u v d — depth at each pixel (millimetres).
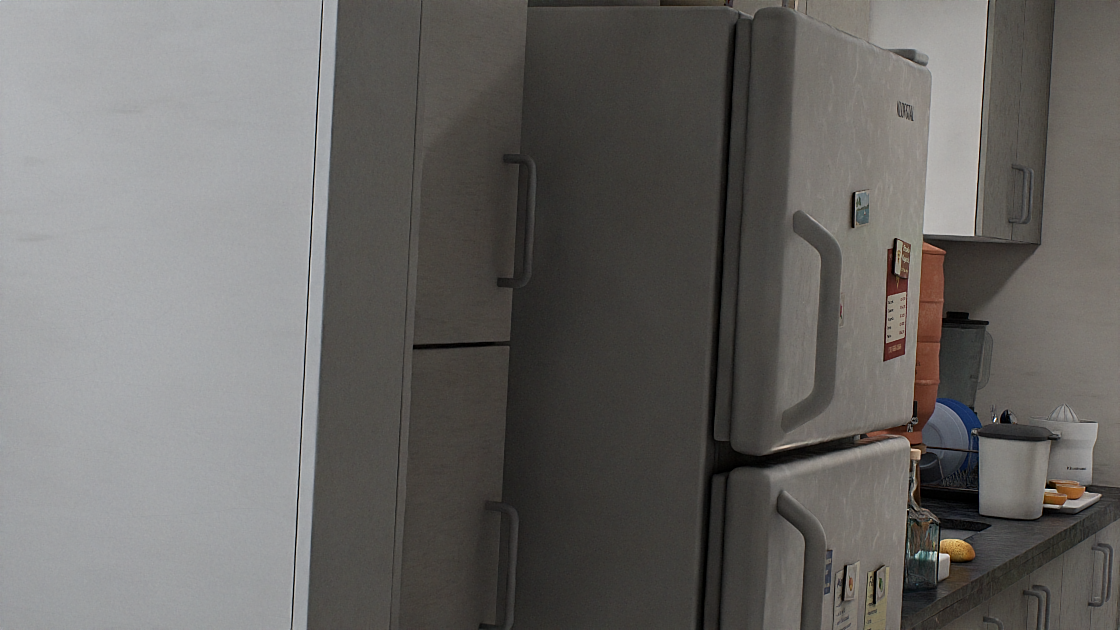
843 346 2283
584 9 2148
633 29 2123
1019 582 3780
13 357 1260
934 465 4523
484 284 2013
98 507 1233
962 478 4707
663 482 2110
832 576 2298
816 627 2078
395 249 1236
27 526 1256
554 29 2162
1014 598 3745
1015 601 3755
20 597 1259
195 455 1202
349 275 1187
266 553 1181
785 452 2346
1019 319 5065
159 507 1213
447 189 1928
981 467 4201
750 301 2068
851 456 2347
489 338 2031
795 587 2170
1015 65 4638
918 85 2517
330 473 1181
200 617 1201
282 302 1175
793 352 2113
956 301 5133
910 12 4491
